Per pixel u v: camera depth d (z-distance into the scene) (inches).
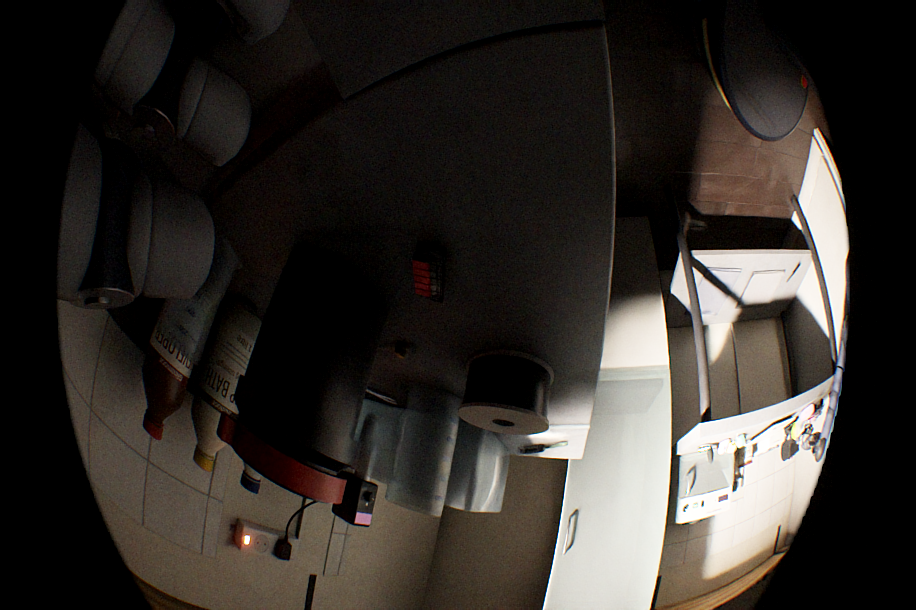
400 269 7.83
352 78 4.12
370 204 6.28
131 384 8.76
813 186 15.14
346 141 5.13
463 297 8.07
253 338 15.12
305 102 6.55
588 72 3.24
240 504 15.98
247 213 7.66
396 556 34.81
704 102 26.01
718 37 13.46
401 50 3.67
